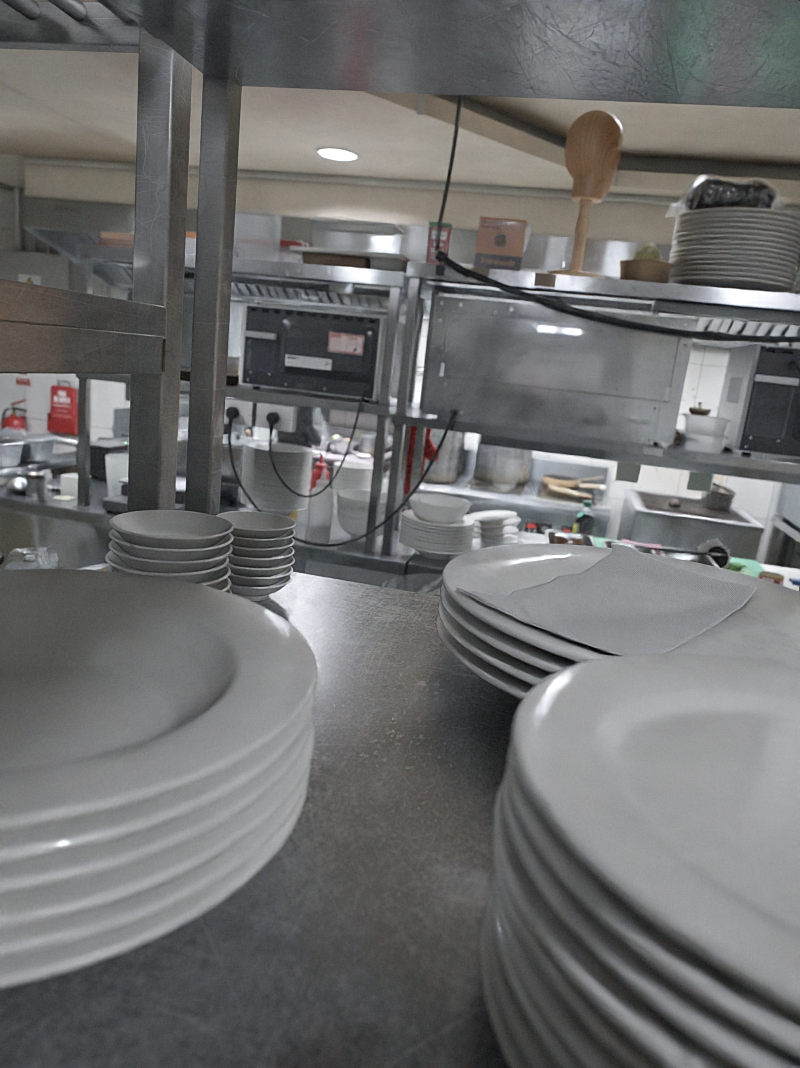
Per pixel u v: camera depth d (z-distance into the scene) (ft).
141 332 2.503
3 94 9.249
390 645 2.199
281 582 2.515
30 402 16.906
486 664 1.883
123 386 16.337
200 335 2.614
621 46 1.897
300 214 11.908
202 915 1.098
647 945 0.662
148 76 2.473
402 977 1.026
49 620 1.382
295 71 2.315
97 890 0.814
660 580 2.458
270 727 0.974
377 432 7.683
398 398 7.566
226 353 2.690
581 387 7.156
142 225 2.580
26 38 2.601
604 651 1.823
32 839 0.771
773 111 8.445
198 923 1.082
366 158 10.409
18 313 1.941
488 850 1.316
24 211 12.868
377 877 1.217
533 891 0.829
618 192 10.772
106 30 2.536
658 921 0.650
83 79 8.348
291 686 1.104
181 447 9.530
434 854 1.289
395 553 8.074
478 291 8.666
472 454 14.843
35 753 1.066
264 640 1.275
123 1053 0.876
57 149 11.898
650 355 6.968
